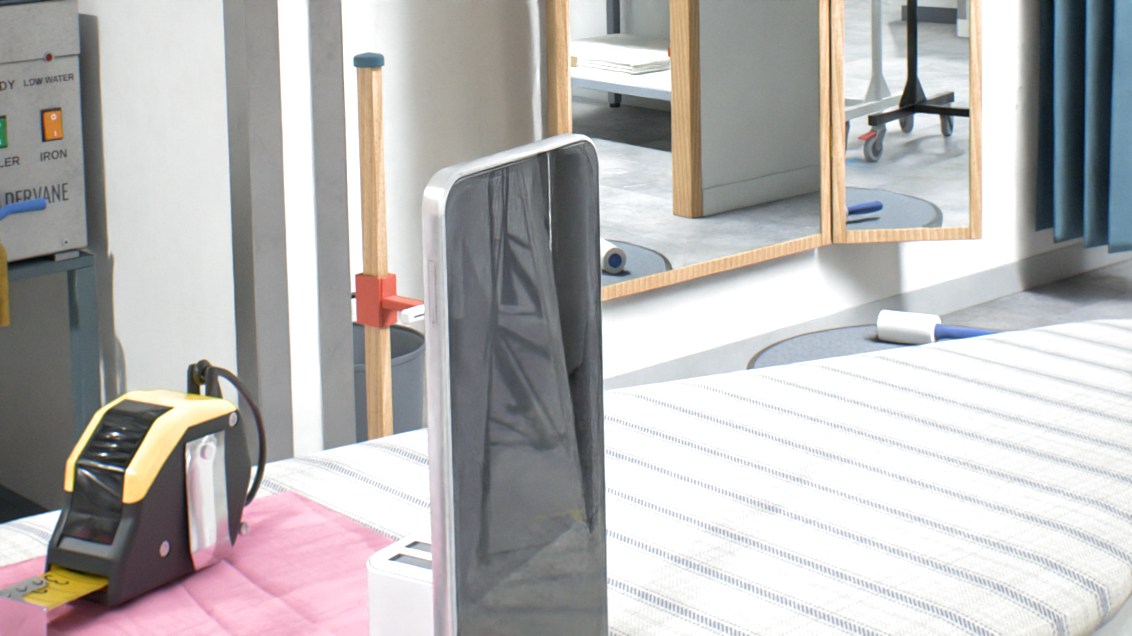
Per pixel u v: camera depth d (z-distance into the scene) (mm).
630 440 859
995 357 965
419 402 3167
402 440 869
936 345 991
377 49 3401
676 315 3900
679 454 840
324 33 2234
